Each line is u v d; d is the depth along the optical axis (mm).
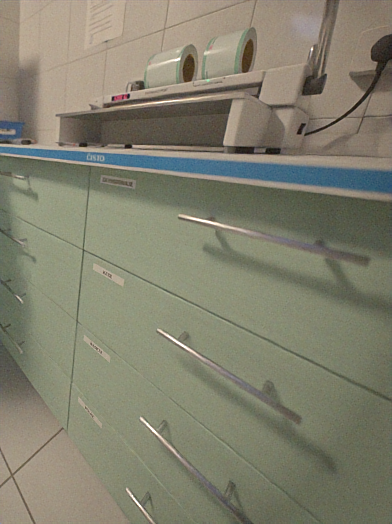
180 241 359
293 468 288
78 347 585
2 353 1036
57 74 1296
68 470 671
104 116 595
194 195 336
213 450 360
